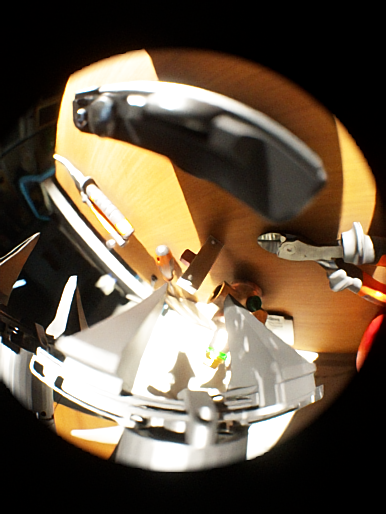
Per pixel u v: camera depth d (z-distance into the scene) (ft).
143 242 0.806
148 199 0.528
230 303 0.336
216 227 0.454
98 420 0.760
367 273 0.175
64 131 0.416
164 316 2.132
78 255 12.874
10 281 0.172
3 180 2.454
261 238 0.349
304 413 0.319
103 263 2.185
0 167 1.844
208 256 0.451
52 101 1.543
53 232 12.363
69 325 0.399
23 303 6.216
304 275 0.361
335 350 0.454
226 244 0.482
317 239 0.265
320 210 0.218
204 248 0.462
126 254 1.116
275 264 0.412
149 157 0.379
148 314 0.232
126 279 1.790
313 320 0.452
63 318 0.412
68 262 13.408
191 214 0.472
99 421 0.752
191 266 0.424
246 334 0.244
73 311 0.425
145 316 0.225
